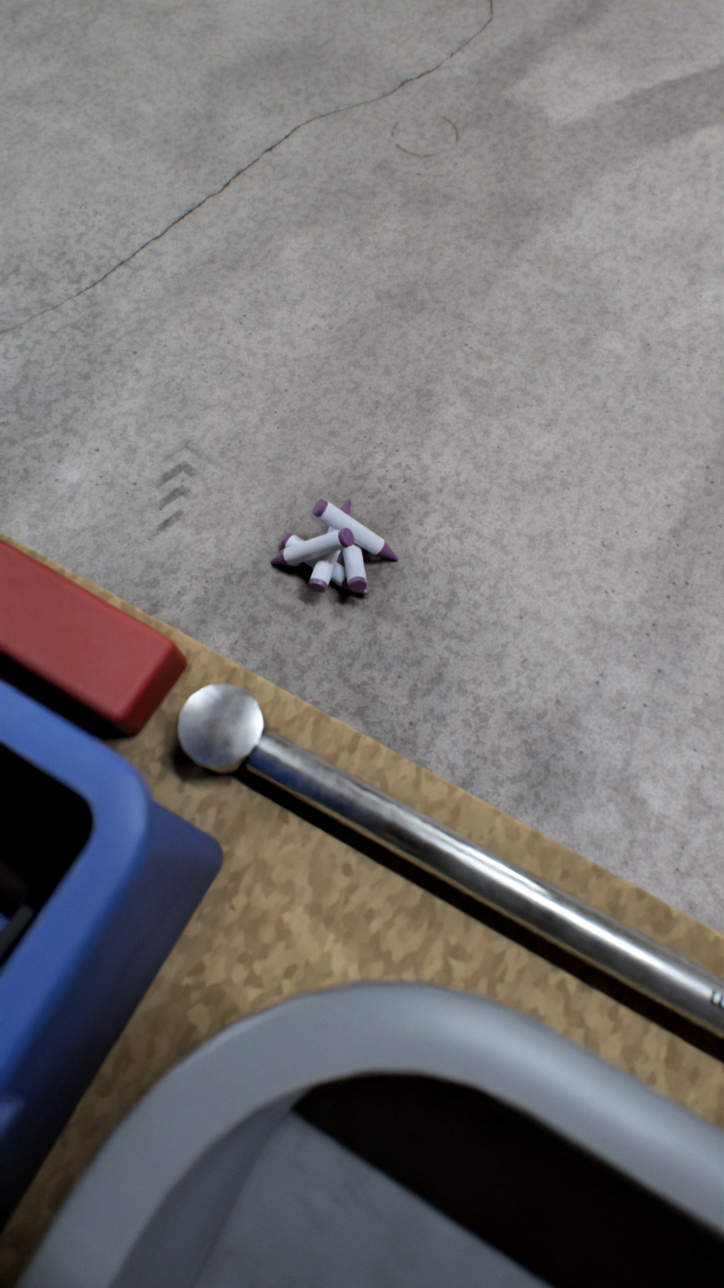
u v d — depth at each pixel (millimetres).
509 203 788
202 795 326
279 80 885
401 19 935
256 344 710
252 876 312
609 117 846
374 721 551
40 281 750
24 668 323
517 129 840
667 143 825
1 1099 172
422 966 296
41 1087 211
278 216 785
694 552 607
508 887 284
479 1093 273
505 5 944
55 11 953
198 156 828
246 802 325
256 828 320
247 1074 155
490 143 830
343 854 315
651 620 582
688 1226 256
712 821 517
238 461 653
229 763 306
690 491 632
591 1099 152
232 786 328
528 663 569
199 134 845
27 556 343
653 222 772
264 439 662
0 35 933
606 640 576
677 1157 148
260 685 348
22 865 277
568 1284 251
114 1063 284
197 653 355
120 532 624
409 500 633
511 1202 260
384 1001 160
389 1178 264
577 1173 264
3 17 949
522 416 669
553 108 855
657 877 502
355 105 863
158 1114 152
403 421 668
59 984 147
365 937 301
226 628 585
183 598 597
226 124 852
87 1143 273
